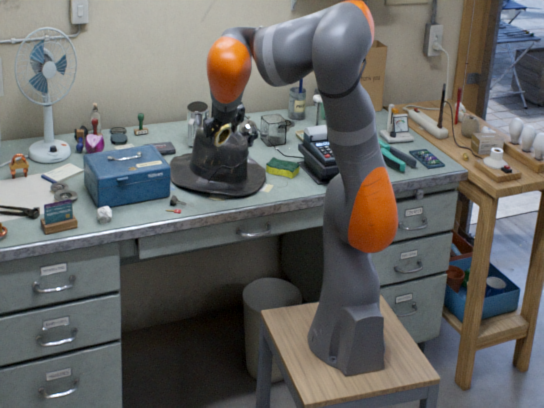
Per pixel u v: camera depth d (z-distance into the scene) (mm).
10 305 2310
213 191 2578
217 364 3215
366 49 1965
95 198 2478
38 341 2372
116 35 2935
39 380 2430
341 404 2151
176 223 2456
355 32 1920
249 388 3104
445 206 2963
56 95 2906
